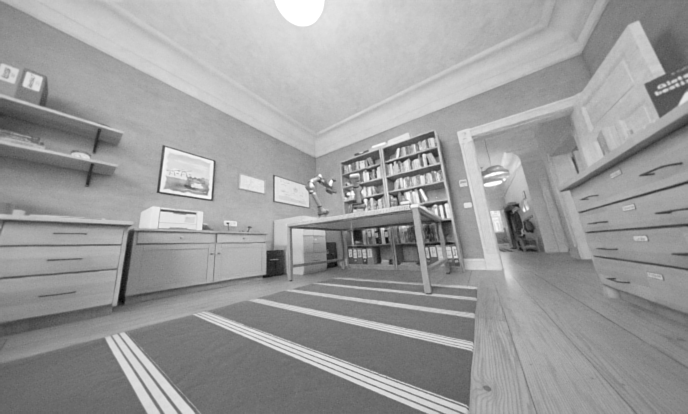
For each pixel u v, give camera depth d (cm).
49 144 149.3
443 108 277.8
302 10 126.3
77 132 158.2
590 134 183.5
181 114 225.6
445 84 271.8
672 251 64.4
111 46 187.5
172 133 215.2
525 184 504.9
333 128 364.2
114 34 188.4
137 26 189.4
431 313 93.4
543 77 219.5
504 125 232.8
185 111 229.5
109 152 174.1
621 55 135.3
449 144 267.2
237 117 282.2
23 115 137.0
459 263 215.5
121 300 144.9
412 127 300.9
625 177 76.8
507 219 861.4
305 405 42.1
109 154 173.9
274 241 293.2
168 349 69.3
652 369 49.3
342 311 101.8
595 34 180.9
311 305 114.5
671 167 59.0
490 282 158.4
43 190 143.7
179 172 212.8
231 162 264.0
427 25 200.3
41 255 98.1
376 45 218.2
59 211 147.7
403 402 41.7
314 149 416.4
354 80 263.1
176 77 228.2
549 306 97.5
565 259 296.5
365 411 39.9
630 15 145.4
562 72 211.0
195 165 226.7
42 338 84.9
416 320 85.7
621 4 150.4
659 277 71.2
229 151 264.5
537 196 476.8
